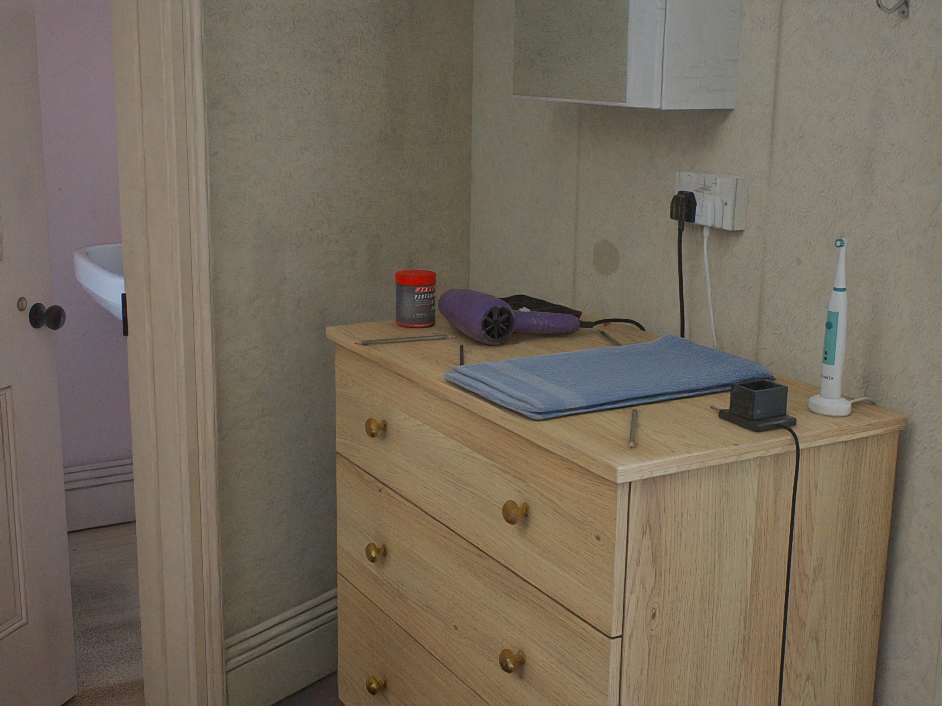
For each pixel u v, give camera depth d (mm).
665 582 1648
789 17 1960
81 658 2769
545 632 1762
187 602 2371
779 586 1757
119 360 3464
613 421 1743
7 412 2330
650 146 2292
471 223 2890
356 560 2324
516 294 2750
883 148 1825
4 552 2368
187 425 2287
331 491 2653
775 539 1733
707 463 1623
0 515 2348
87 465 3475
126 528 3514
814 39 1919
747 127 2067
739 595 1721
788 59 1971
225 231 2308
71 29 3221
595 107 2427
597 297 2486
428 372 1990
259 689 2537
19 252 2310
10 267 2291
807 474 1738
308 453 2579
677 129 2221
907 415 1837
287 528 2563
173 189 2186
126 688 2643
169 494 2337
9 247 2283
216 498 2354
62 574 2519
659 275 2308
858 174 1871
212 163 2259
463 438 1913
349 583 2365
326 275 2540
